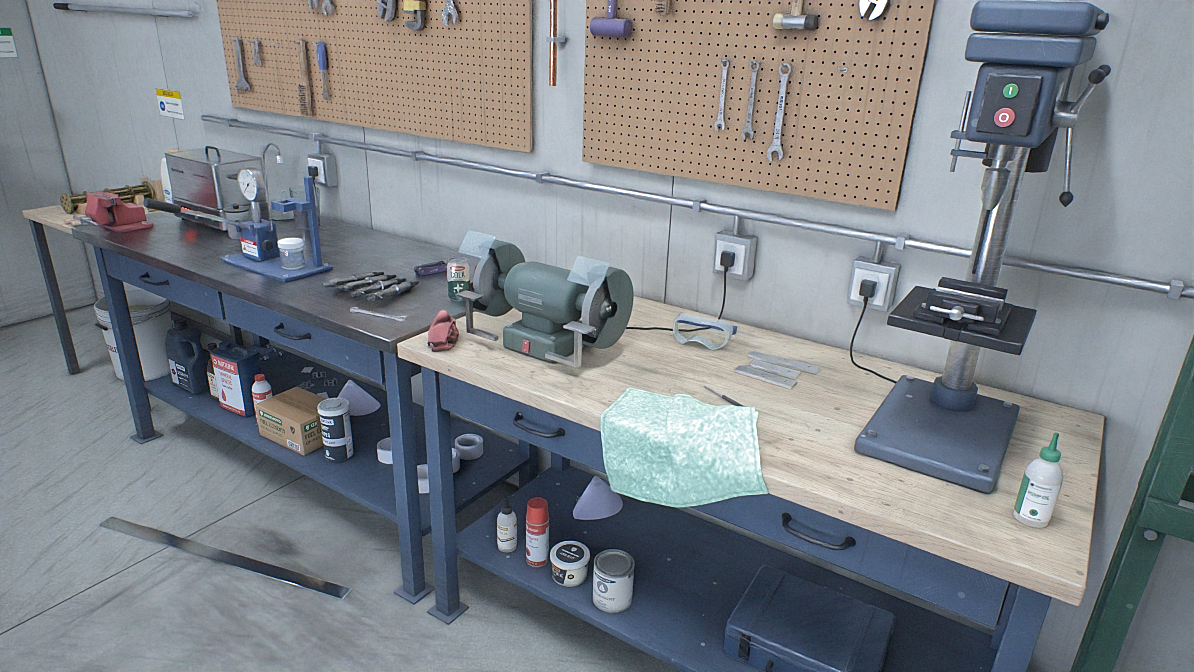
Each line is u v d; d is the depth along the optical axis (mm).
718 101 1996
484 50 2364
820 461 1513
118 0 3437
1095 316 1692
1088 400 1752
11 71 3921
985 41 1253
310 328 2238
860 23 1750
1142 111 1535
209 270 2433
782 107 1885
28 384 3576
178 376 3086
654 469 1606
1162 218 1571
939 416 1632
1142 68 1514
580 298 1847
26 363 3776
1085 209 1640
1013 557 1260
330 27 2707
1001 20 1229
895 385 1767
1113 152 1582
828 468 1490
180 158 2819
